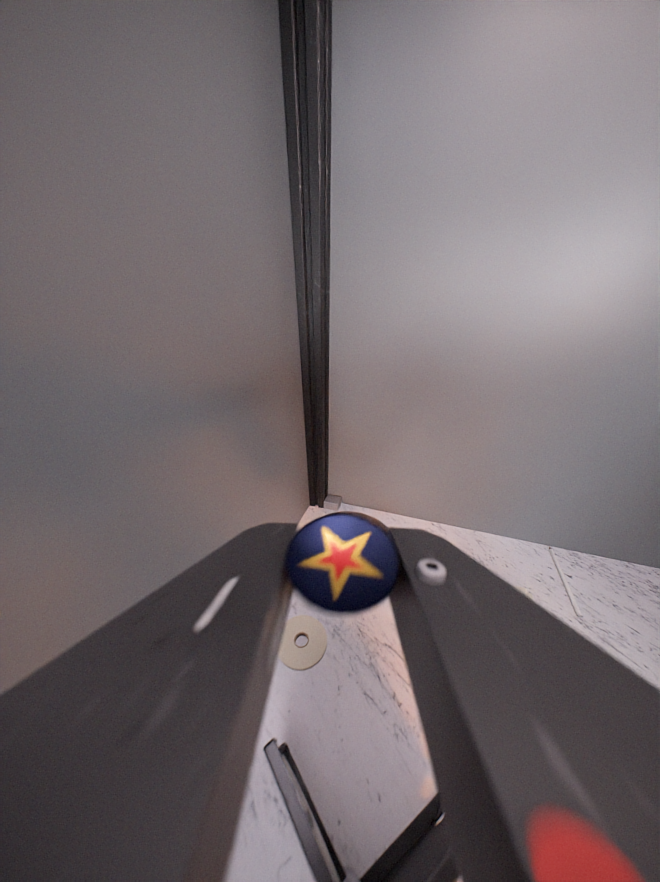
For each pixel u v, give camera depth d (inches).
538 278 13.03
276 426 16.98
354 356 18.29
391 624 17.64
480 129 10.80
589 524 20.91
